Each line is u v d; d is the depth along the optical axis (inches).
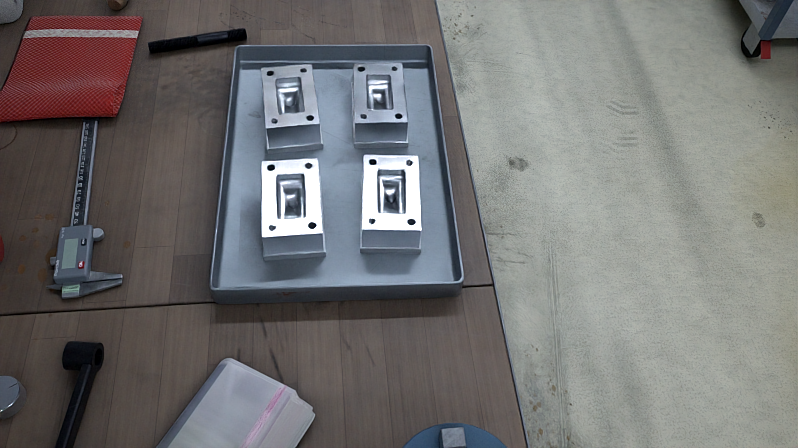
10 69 34.79
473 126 82.32
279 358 26.53
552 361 65.03
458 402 25.83
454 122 34.25
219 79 35.26
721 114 85.45
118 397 25.35
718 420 62.40
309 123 31.39
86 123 32.79
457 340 27.32
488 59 89.40
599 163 79.81
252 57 35.66
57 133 32.65
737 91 88.02
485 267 29.37
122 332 26.86
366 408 25.54
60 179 31.07
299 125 31.27
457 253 28.46
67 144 32.28
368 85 33.66
